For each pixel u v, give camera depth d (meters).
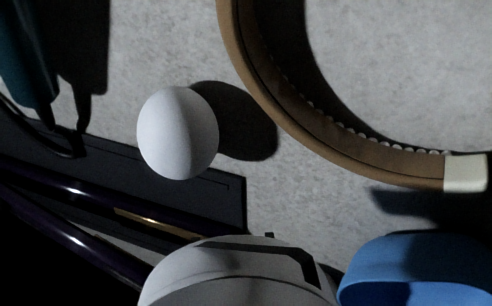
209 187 0.294
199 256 0.152
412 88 0.185
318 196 0.264
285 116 0.193
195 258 0.152
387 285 0.294
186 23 0.204
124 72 0.245
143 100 0.257
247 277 0.114
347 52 0.185
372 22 0.170
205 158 0.224
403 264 0.224
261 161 0.259
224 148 0.263
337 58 0.189
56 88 0.247
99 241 0.314
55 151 0.324
